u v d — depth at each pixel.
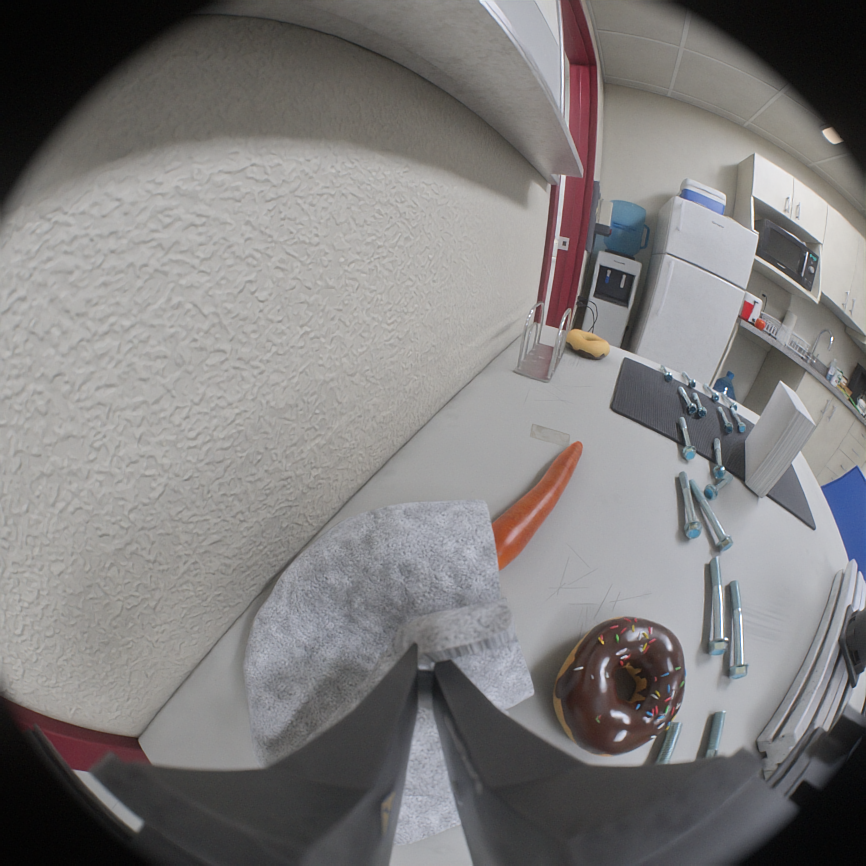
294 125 0.059
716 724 0.066
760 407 1.241
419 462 0.255
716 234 0.717
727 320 0.955
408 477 0.242
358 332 0.170
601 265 1.471
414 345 0.232
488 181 0.211
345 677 0.116
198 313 0.079
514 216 0.300
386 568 0.131
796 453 0.153
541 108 0.102
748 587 0.140
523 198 0.300
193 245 0.062
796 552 0.146
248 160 0.057
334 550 0.145
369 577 0.132
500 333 0.421
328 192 0.099
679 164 0.782
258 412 0.127
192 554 0.107
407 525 0.143
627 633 0.115
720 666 0.101
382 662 0.106
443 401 0.327
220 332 0.092
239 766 0.066
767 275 0.809
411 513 0.151
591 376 0.403
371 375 0.199
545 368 0.401
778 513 0.192
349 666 0.122
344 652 0.127
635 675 0.107
